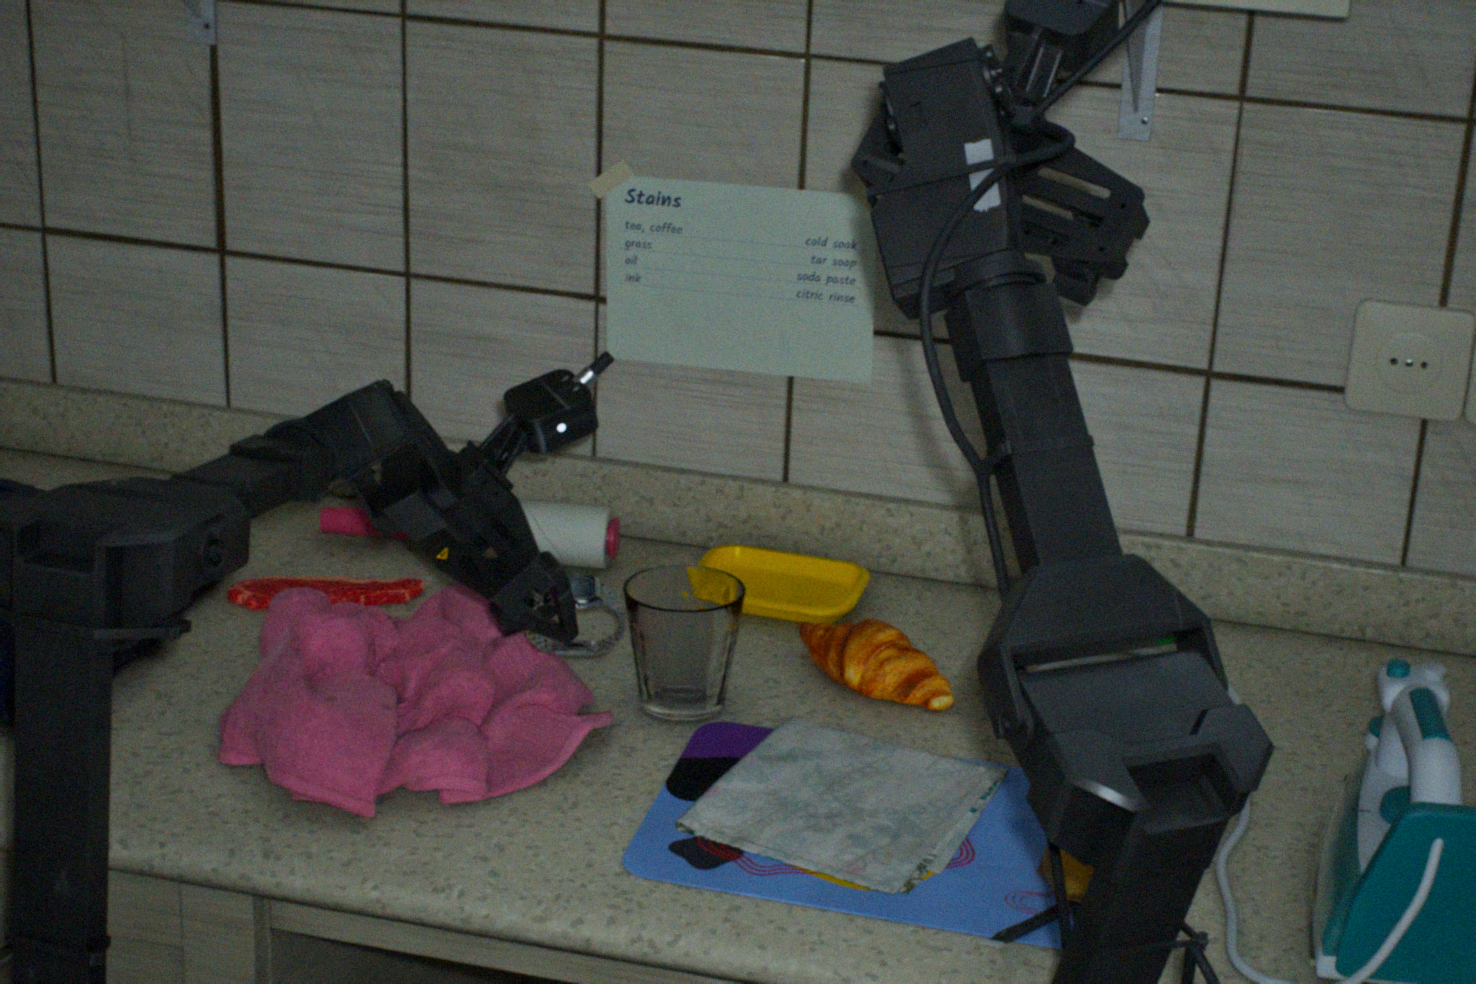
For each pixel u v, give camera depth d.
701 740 1.754
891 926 1.555
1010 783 1.716
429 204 2.015
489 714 1.740
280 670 1.680
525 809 1.665
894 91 1.191
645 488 2.039
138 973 1.690
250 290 2.083
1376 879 1.469
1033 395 1.146
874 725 1.787
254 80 2.012
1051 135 1.292
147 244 2.092
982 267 1.152
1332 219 1.842
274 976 1.684
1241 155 1.841
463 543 1.610
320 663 1.717
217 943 1.653
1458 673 1.895
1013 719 1.088
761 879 1.594
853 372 1.976
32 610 1.215
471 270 2.027
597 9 1.920
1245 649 1.918
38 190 2.098
